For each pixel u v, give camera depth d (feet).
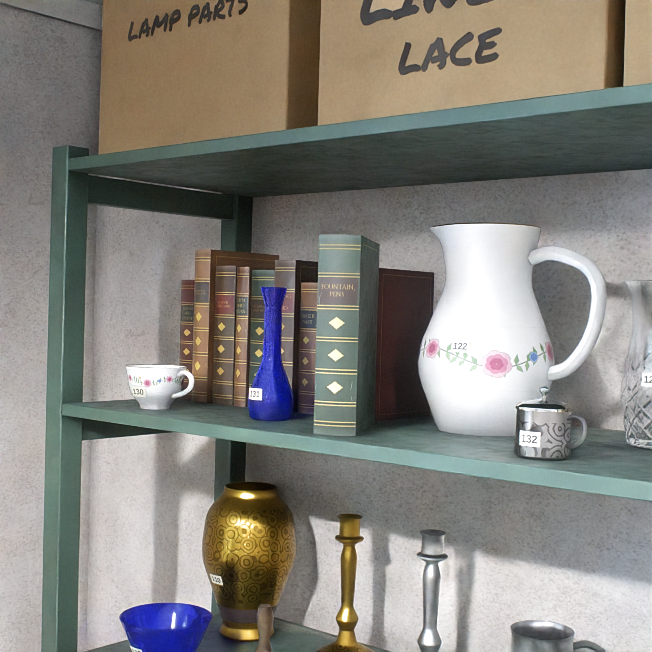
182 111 4.550
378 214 5.396
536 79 3.414
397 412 4.611
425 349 4.143
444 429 4.152
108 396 6.886
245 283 4.985
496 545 4.909
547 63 3.390
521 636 4.188
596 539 4.571
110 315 6.879
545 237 4.752
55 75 6.702
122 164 4.639
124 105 4.821
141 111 4.738
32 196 6.599
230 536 5.179
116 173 4.959
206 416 4.494
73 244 4.937
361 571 5.450
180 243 6.421
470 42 3.570
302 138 3.905
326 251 3.915
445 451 3.555
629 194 4.483
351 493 5.500
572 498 4.650
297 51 4.175
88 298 6.958
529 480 3.255
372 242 4.191
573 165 4.284
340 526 4.977
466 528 5.021
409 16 3.727
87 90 6.898
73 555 4.990
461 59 3.590
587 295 4.611
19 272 6.543
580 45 3.318
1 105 6.406
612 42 3.300
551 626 4.378
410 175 4.744
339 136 3.785
